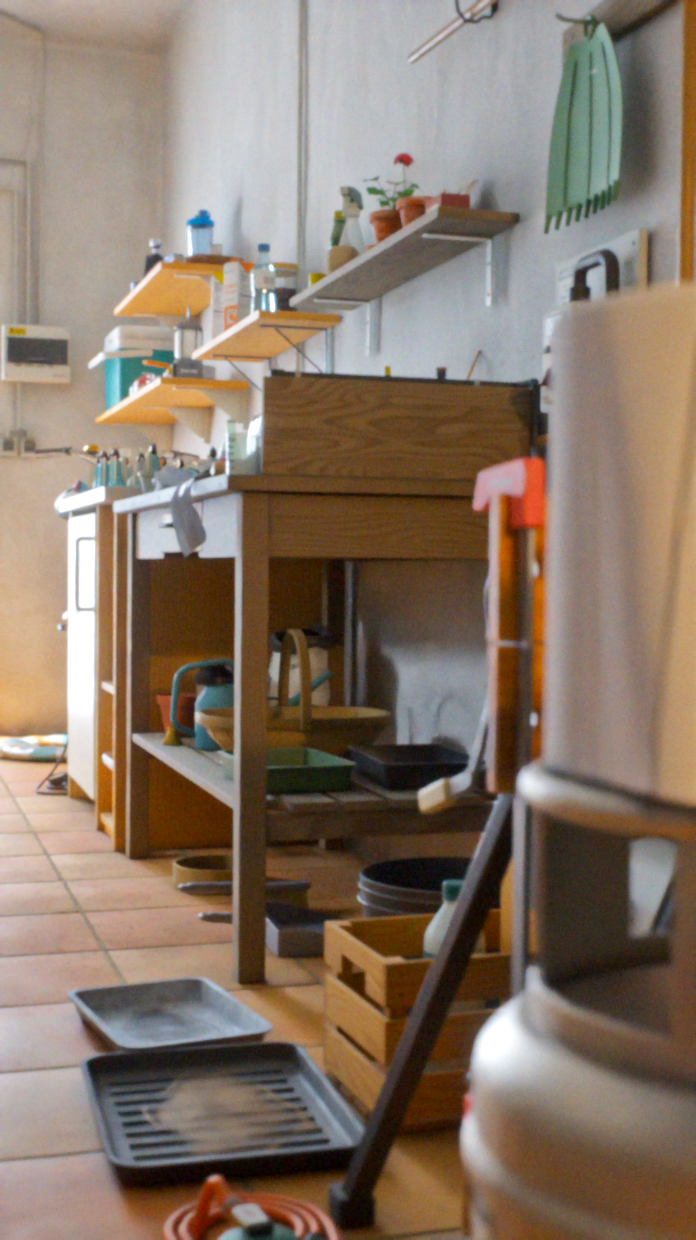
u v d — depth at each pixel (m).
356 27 3.857
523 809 1.260
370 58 3.751
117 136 6.392
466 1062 2.065
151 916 3.096
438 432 2.648
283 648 3.274
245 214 4.998
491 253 2.975
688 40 2.155
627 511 0.705
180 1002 2.476
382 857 3.648
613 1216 0.686
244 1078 2.108
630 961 0.901
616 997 0.810
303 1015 2.423
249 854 2.594
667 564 0.683
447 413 2.651
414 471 2.637
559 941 0.859
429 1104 1.920
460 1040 1.931
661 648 0.681
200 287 5.125
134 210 6.424
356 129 3.858
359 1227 1.646
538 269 2.806
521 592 1.265
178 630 3.824
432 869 2.527
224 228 5.292
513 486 1.266
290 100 4.462
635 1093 0.698
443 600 3.262
